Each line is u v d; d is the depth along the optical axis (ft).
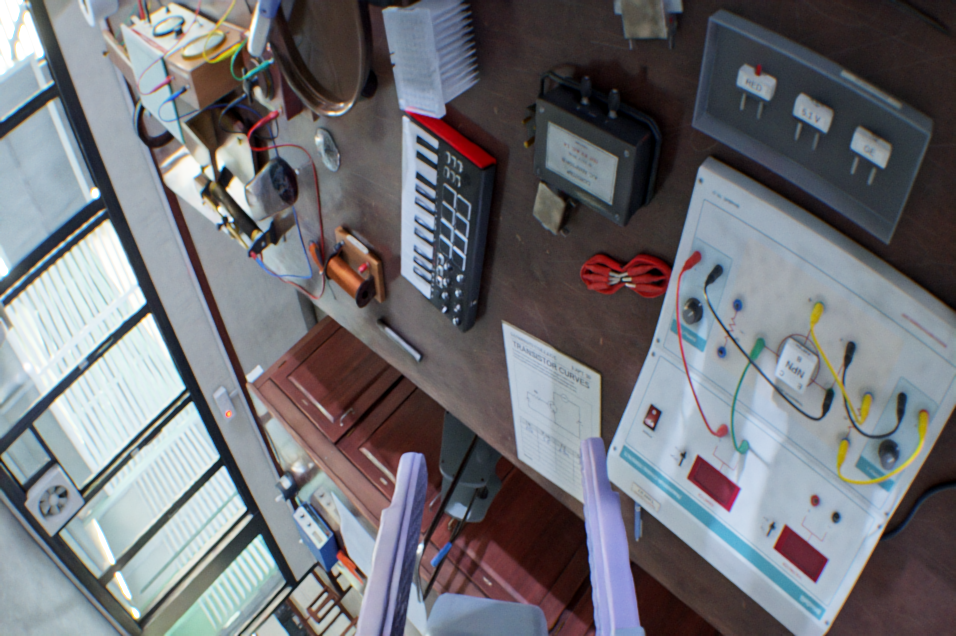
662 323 2.138
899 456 1.569
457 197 2.875
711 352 2.020
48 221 9.224
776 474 1.926
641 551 3.443
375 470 8.586
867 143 1.332
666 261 2.251
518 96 2.384
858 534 1.734
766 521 1.957
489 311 3.403
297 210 4.685
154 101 4.348
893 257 1.474
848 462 1.725
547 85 2.237
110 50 5.405
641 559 3.486
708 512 2.101
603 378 2.933
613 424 3.056
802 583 1.873
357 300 4.137
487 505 7.190
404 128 2.890
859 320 1.552
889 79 1.232
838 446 1.739
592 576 0.726
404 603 0.754
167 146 6.640
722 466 2.058
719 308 1.934
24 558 9.370
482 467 6.638
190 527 18.643
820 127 1.429
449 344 3.951
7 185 8.331
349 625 35.522
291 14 2.893
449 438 6.847
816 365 1.718
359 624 0.702
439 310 3.593
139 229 9.839
